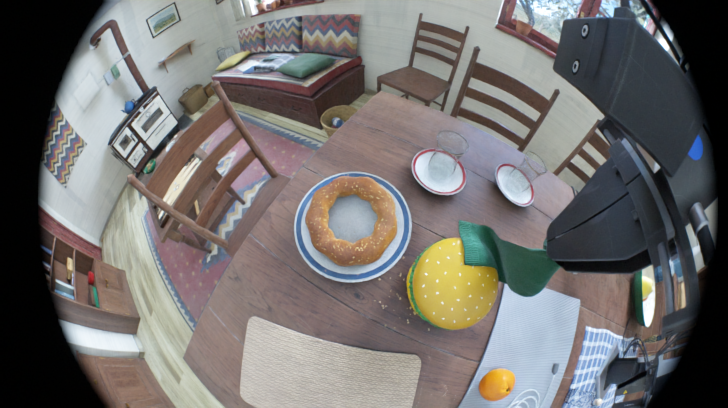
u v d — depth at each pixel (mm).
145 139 1072
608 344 150
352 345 227
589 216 69
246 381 171
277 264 277
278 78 1188
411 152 394
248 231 602
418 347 227
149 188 253
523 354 201
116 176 946
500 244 202
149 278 763
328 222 310
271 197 671
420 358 218
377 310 254
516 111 586
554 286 259
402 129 428
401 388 191
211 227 915
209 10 1101
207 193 1013
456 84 1261
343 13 1085
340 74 1383
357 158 381
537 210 340
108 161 736
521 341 213
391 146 400
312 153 1353
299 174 360
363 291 266
